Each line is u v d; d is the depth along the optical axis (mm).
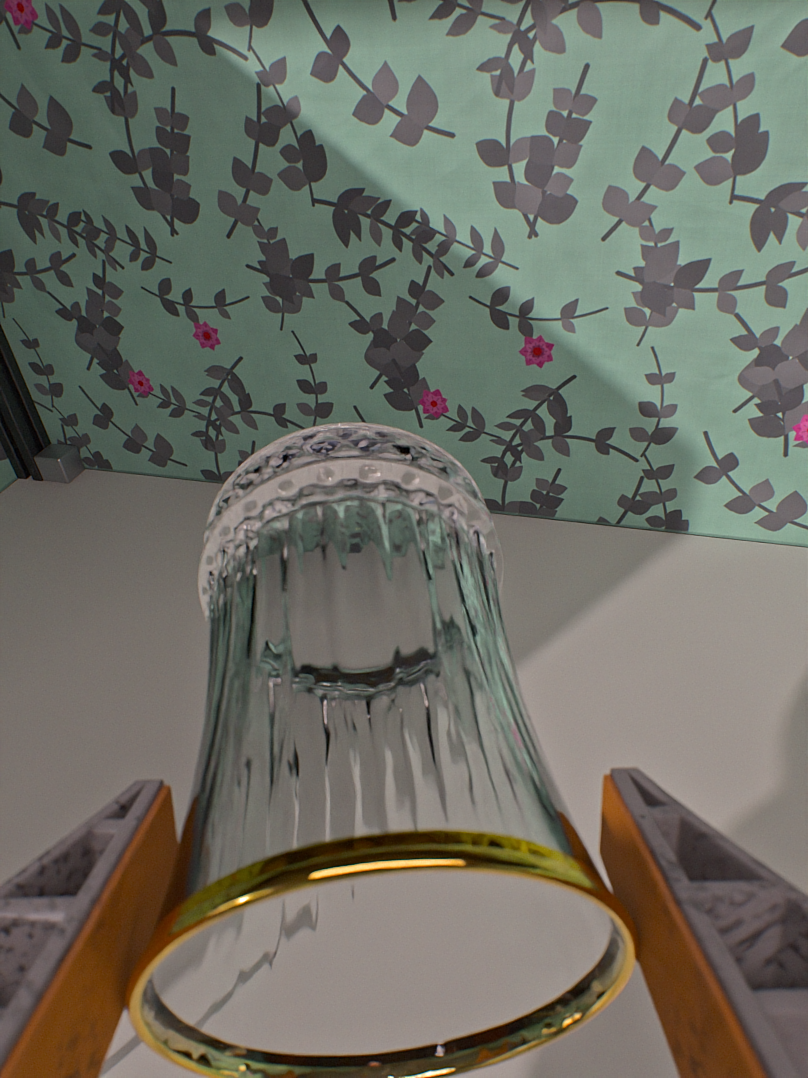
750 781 534
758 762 546
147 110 656
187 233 718
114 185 709
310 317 735
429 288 681
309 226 678
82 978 76
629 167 575
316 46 586
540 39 541
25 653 698
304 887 71
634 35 524
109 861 88
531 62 552
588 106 558
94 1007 79
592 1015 99
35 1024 67
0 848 538
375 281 692
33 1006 69
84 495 912
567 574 728
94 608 742
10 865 527
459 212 632
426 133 602
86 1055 77
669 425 696
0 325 854
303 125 626
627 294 634
